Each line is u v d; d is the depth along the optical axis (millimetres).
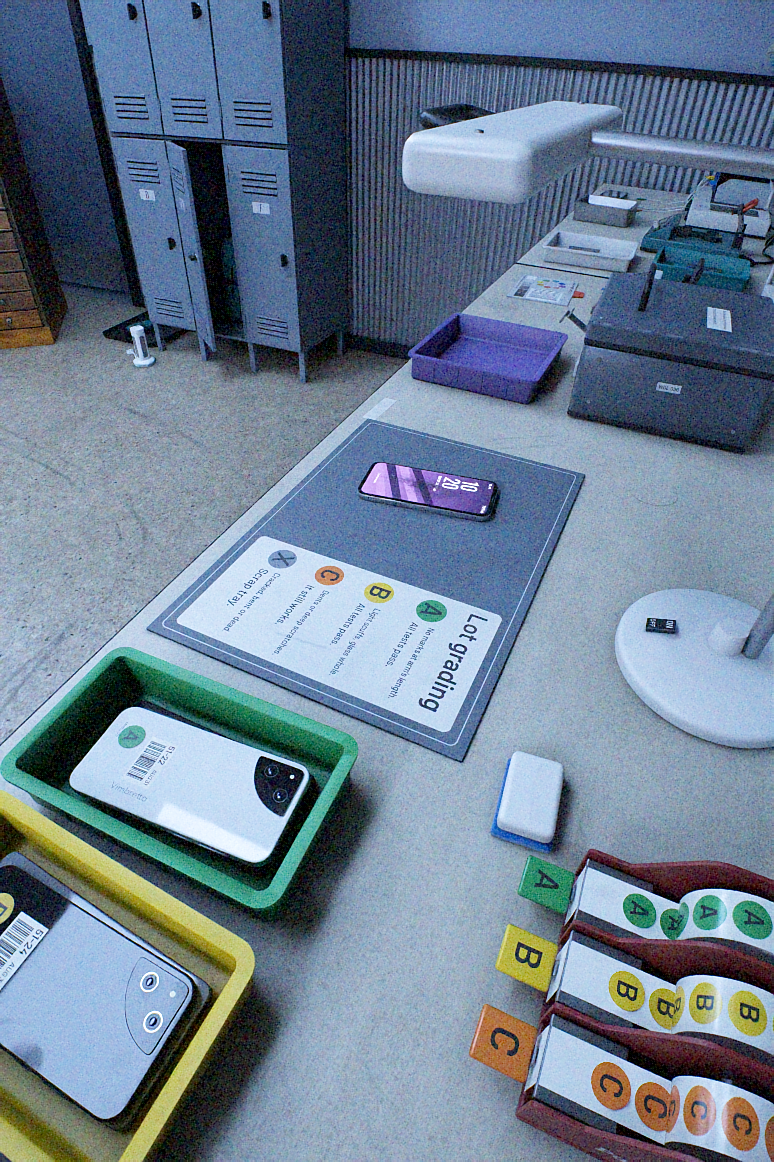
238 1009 327
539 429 835
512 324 1020
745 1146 238
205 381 2949
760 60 1971
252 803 395
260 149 2328
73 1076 291
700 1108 253
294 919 371
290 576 597
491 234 2663
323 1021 332
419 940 365
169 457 2433
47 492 2236
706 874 327
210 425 2631
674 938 328
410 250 2851
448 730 473
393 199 2739
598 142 333
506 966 328
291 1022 331
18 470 2340
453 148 251
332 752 425
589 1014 302
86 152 3350
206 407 2751
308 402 2811
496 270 2743
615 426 849
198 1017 324
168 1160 285
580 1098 276
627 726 483
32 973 325
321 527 656
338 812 424
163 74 2293
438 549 634
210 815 388
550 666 526
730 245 1519
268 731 444
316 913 374
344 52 2435
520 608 573
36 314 3142
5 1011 310
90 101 3002
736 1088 253
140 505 2190
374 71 2450
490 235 2666
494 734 474
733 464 785
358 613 563
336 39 2332
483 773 449
